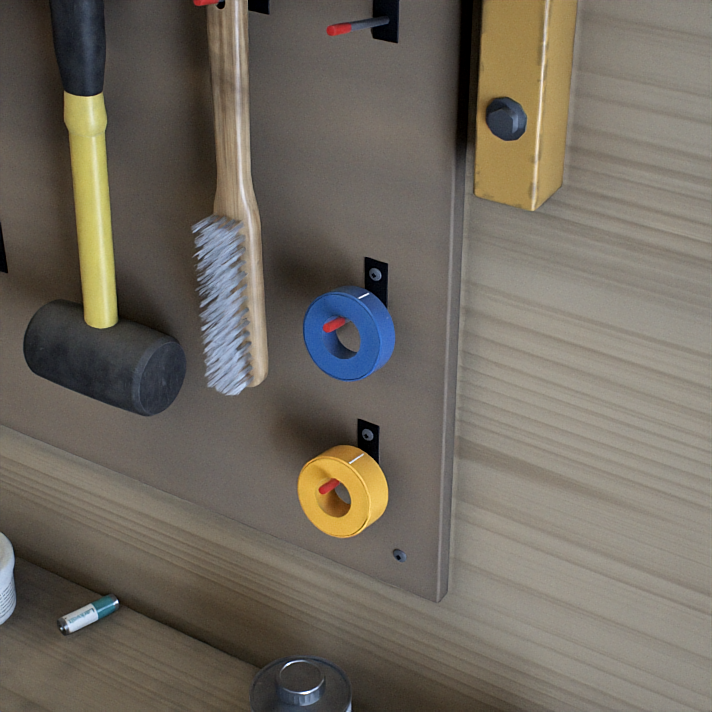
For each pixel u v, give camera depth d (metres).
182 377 1.011
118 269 1.025
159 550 1.177
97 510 1.196
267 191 0.919
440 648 1.053
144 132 0.951
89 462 1.172
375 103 0.844
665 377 0.845
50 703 1.125
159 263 1.000
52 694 1.132
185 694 1.133
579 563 0.945
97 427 1.119
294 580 1.105
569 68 0.779
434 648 1.057
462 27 0.794
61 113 0.984
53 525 1.239
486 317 0.894
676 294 0.816
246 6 0.826
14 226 1.063
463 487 0.969
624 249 0.820
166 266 0.998
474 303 0.894
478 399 0.927
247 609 1.151
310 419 0.992
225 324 0.923
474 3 0.799
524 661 1.014
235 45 0.832
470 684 1.054
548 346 0.879
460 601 1.020
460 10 0.788
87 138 0.922
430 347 0.907
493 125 0.774
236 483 1.063
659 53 0.755
